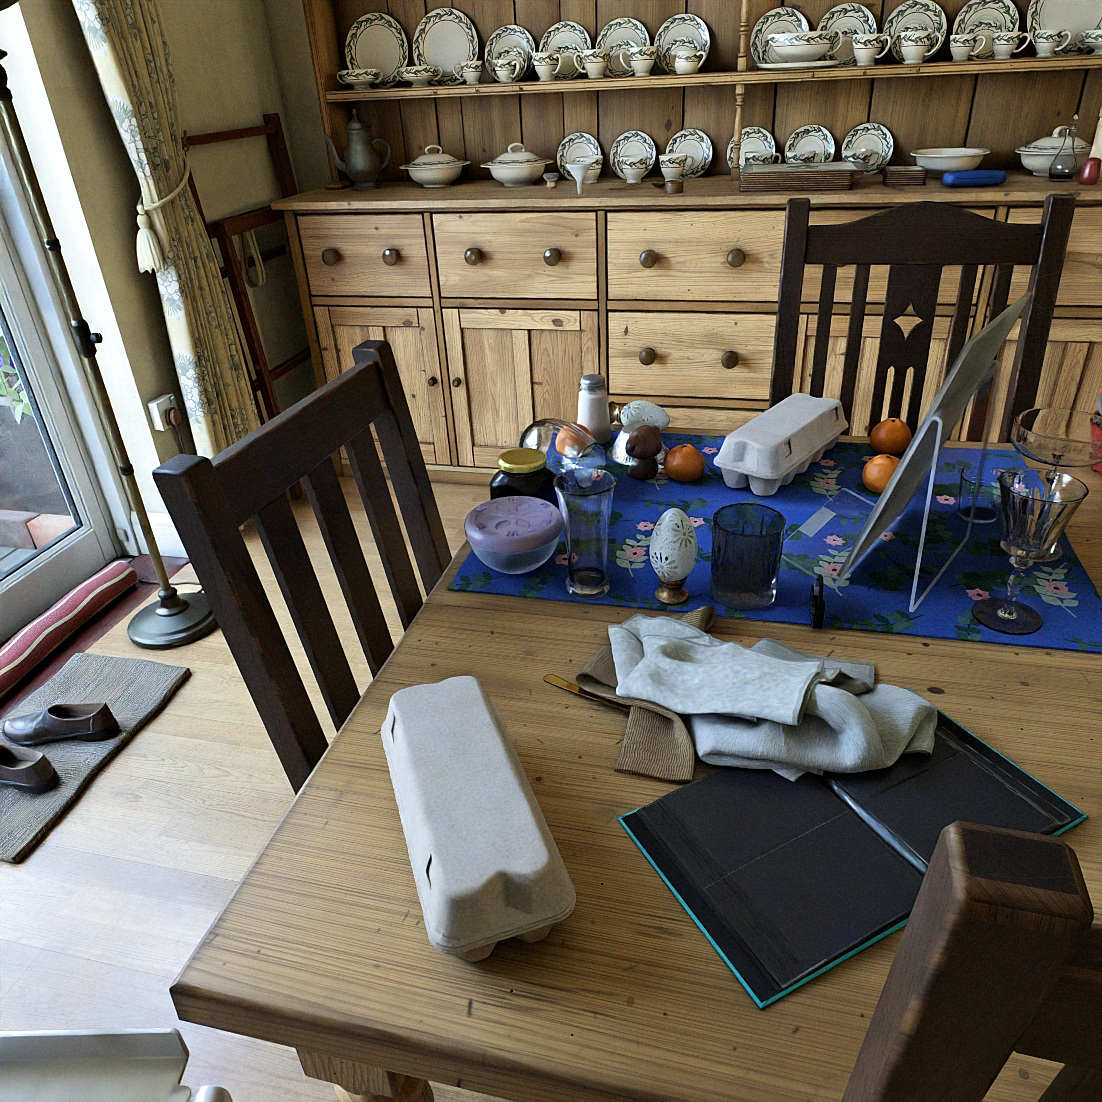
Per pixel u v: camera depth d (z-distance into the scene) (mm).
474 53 2678
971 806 673
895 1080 314
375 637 1080
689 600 966
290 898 644
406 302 2729
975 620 908
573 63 2619
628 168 2608
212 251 2445
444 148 2876
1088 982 256
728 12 2489
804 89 2541
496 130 2807
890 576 990
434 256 2630
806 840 657
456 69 2715
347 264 2714
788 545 1063
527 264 2575
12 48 1980
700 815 686
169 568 2595
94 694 2067
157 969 1429
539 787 731
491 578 1027
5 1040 390
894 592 961
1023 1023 267
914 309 1355
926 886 275
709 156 2671
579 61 2611
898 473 864
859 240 1333
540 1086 531
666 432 1408
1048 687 813
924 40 2279
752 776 717
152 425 2463
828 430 1243
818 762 702
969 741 752
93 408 2447
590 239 2493
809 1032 539
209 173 2618
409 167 2730
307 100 2944
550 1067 527
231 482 829
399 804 667
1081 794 697
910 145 2548
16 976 1430
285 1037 579
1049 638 875
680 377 2638
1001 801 677
